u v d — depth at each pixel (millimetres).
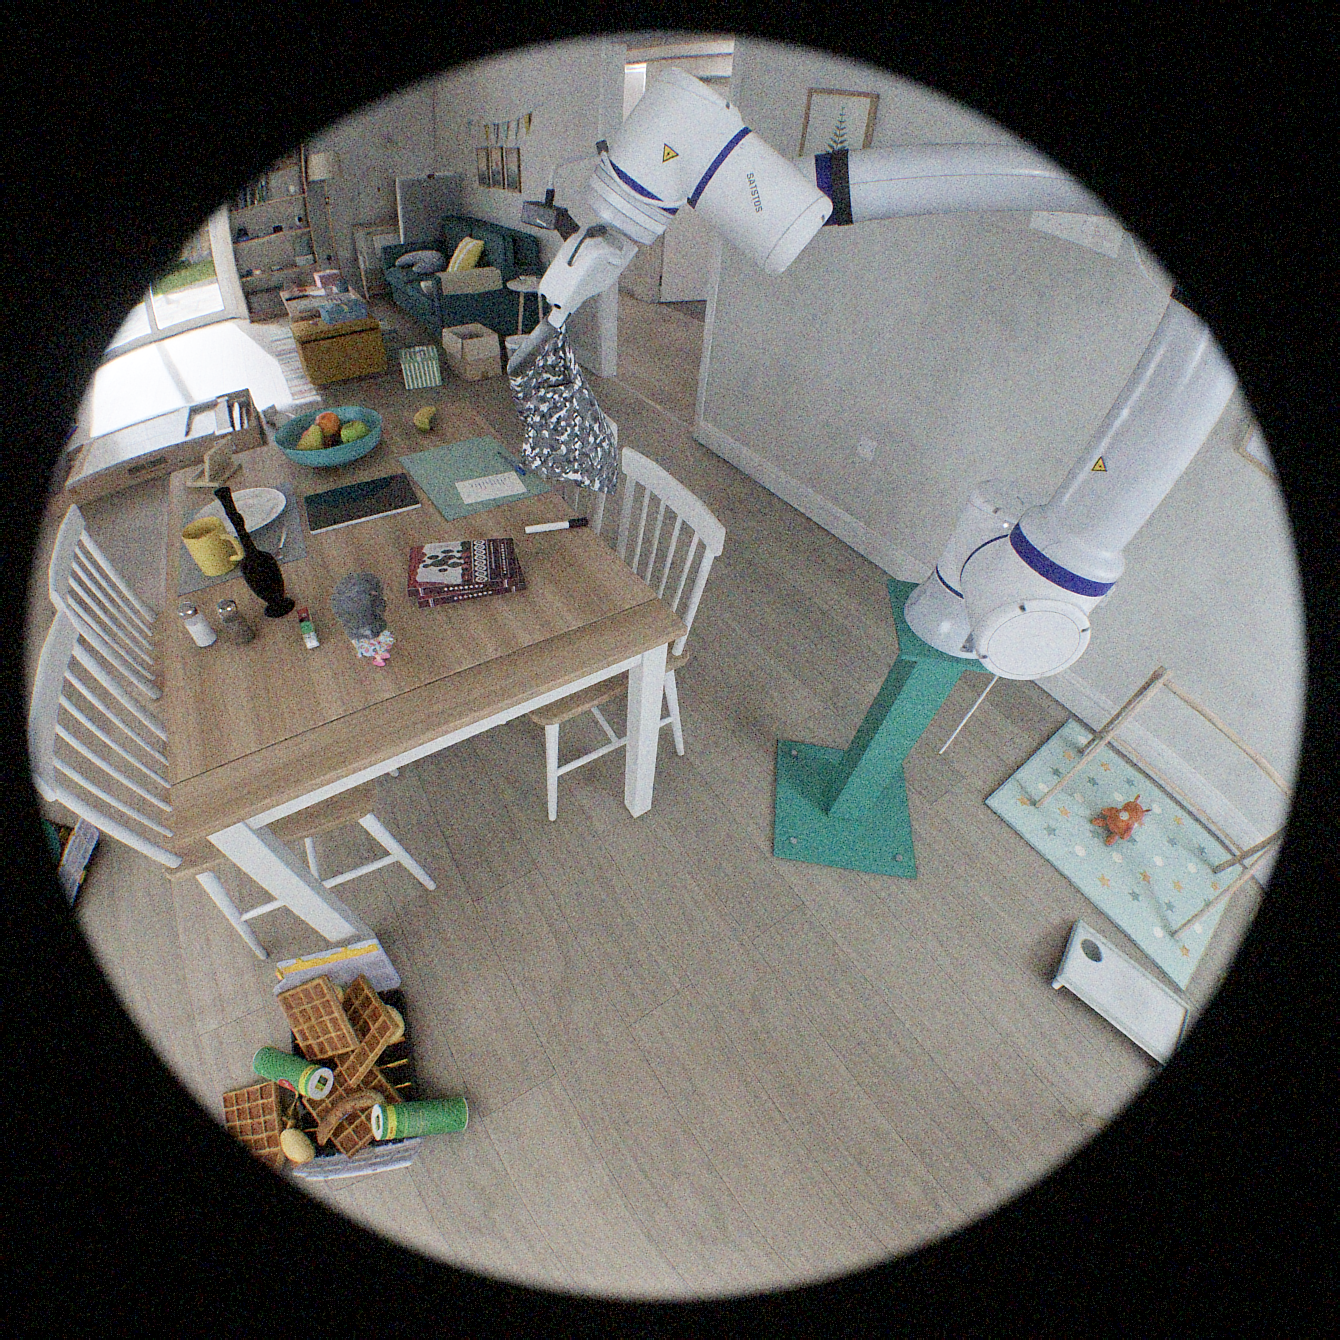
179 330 4685
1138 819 1494
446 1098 1026
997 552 790
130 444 2709
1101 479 621
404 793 1561
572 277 556
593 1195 968
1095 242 1307
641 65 4136
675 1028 1204
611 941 1330
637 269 5461
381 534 1157
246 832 782
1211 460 1312
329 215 4602
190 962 1177
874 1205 965
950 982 1297
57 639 805
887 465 2273
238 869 1356
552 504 1277
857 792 1485
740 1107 1099
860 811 1551
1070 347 1524
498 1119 1051
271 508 1187
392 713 839
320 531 1148
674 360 4252
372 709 842
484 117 3811
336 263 5077
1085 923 1383
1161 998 1231
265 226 4434
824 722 1849
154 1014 1069
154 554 2239
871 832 1565
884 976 1305
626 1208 956
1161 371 523
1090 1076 1128
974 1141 1048
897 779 1696
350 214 4837
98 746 1553
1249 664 1397
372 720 827
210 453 1213
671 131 484
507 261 3851
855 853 1518
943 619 1010
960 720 1895
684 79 449
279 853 875
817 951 1342
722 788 1648
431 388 3607
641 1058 1157
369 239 4679
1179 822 1623
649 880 1442
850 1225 938
